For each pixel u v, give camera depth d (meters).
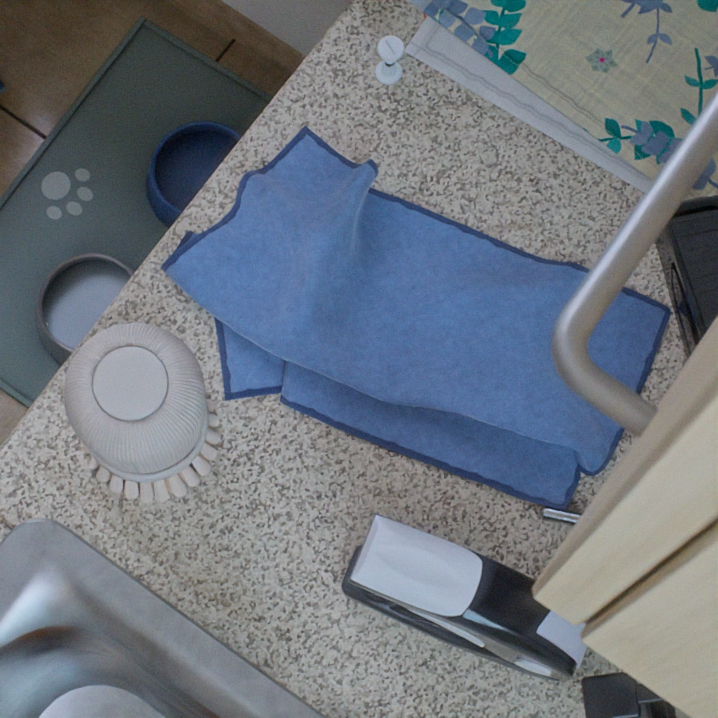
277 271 1.018
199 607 0.976
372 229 1.035
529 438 1.002
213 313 1.011
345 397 1.007
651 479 0.333
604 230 1.041
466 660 0.972
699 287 0.977
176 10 2.009
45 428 1.001
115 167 1.952
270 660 0.969
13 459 0.996
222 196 1.040
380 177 1.046
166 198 1.935
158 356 0.891
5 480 0.992
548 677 0.948
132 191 1.945
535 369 1.001
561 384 1.005
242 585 0.980
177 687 0.963
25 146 1.961
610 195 1.047
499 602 0.884
